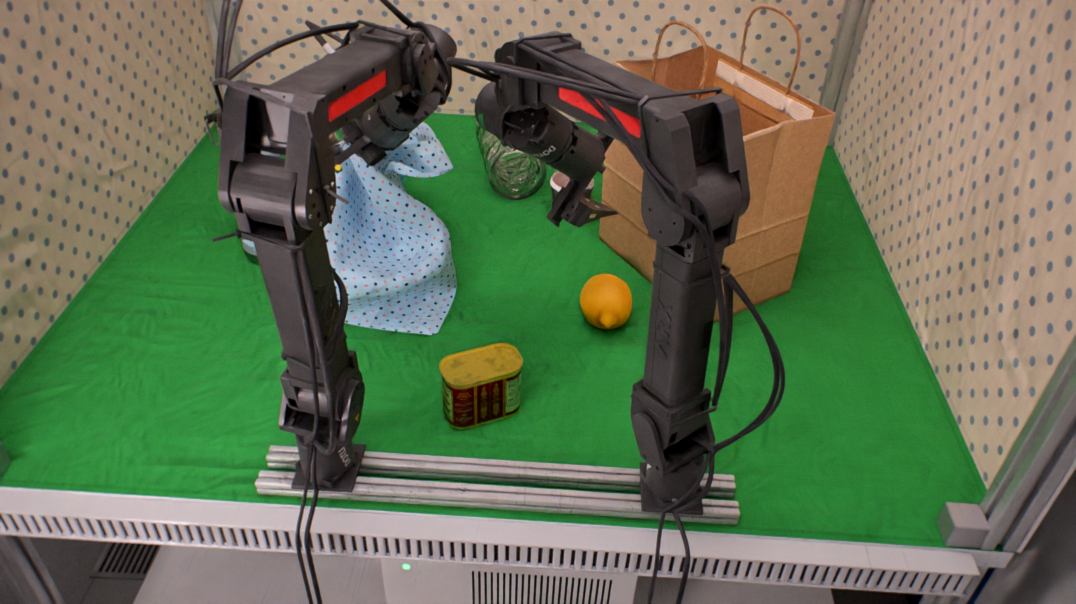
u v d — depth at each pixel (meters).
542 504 0.969
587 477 0.997
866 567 0.945
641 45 1.662
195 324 1.209
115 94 1.321
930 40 1.287
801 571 0.956
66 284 1.222
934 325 1.210
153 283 1.278
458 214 1.468
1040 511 0.919
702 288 0.807
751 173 1.123
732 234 0.784
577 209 1.009
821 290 1.343
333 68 0.799
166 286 1.274
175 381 1.118
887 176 1.425
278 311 0.831
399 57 0.891
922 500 1.019
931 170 1.253
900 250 1.350
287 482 0.970
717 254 0.795
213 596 1.478
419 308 1.257
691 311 0.814
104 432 1.043
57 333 1.181
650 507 0.959
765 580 0.971
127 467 1.002
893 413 1.133
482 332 1.225
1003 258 1.032
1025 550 1.183
